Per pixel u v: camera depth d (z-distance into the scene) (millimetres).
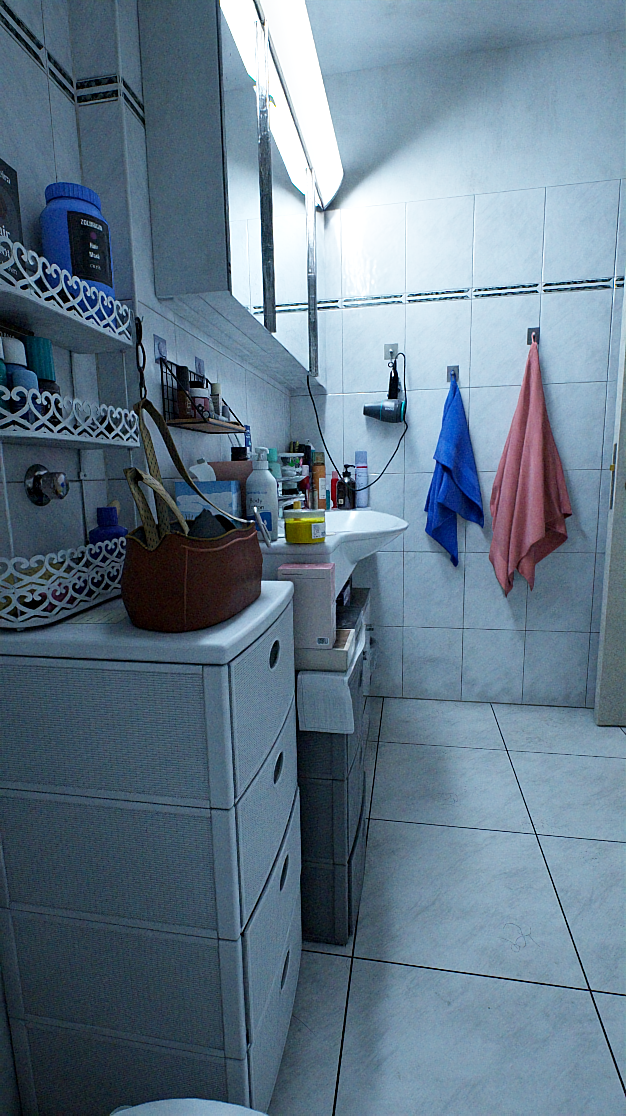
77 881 731
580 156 1919
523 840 1443
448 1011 988
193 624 683
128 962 738
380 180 2049
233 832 675
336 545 1162
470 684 2307
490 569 2211
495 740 1983
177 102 990
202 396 1126
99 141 947
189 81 980
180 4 961
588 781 1709
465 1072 886
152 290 1046
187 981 726
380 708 2274
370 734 2049
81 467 965
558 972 1060
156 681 656
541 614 2205
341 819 1077
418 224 2044
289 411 2240
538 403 2005
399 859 1382
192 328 1240
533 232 1979
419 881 1306
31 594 691
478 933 1154
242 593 770
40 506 866
